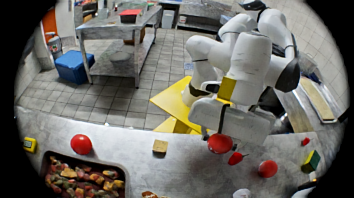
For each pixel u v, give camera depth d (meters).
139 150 0.389
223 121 0.338
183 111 0.755
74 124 0.397
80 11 2.094
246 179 0.358
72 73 1.526
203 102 0.342
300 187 0.283
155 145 0.389
